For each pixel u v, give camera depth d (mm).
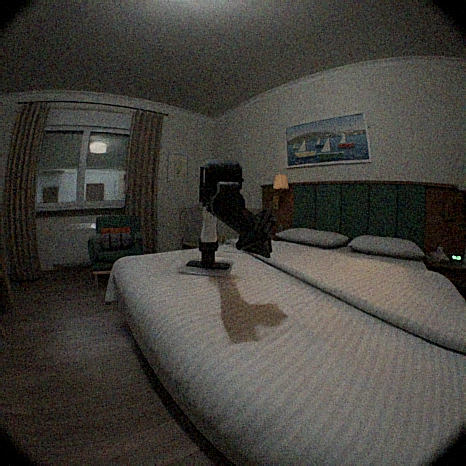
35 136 1268
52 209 1688
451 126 701
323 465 79
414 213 1167
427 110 868
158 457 291
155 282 649
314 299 537
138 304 536
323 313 447
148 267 826
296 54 1402
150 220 2584
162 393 645
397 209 1321
